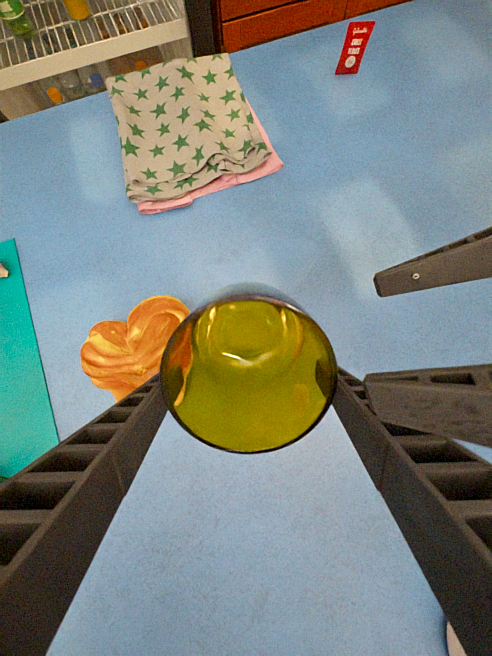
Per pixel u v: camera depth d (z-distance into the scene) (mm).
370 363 292
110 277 324
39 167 373
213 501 256
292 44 442
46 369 293
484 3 472
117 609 233
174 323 260
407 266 111
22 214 351
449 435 51
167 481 261
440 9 467
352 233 339
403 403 54
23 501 57
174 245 336
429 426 53
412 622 229
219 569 241
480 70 422
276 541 246
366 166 369
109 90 379
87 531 54
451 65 426
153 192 339
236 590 236
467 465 54
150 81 385
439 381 50
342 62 403
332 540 246
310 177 364
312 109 400
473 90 409
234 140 358
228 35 670
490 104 401
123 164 342
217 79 390
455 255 100
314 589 236
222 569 241
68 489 55
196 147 343
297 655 223
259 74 422
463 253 98
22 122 397
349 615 231
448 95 407
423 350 296
